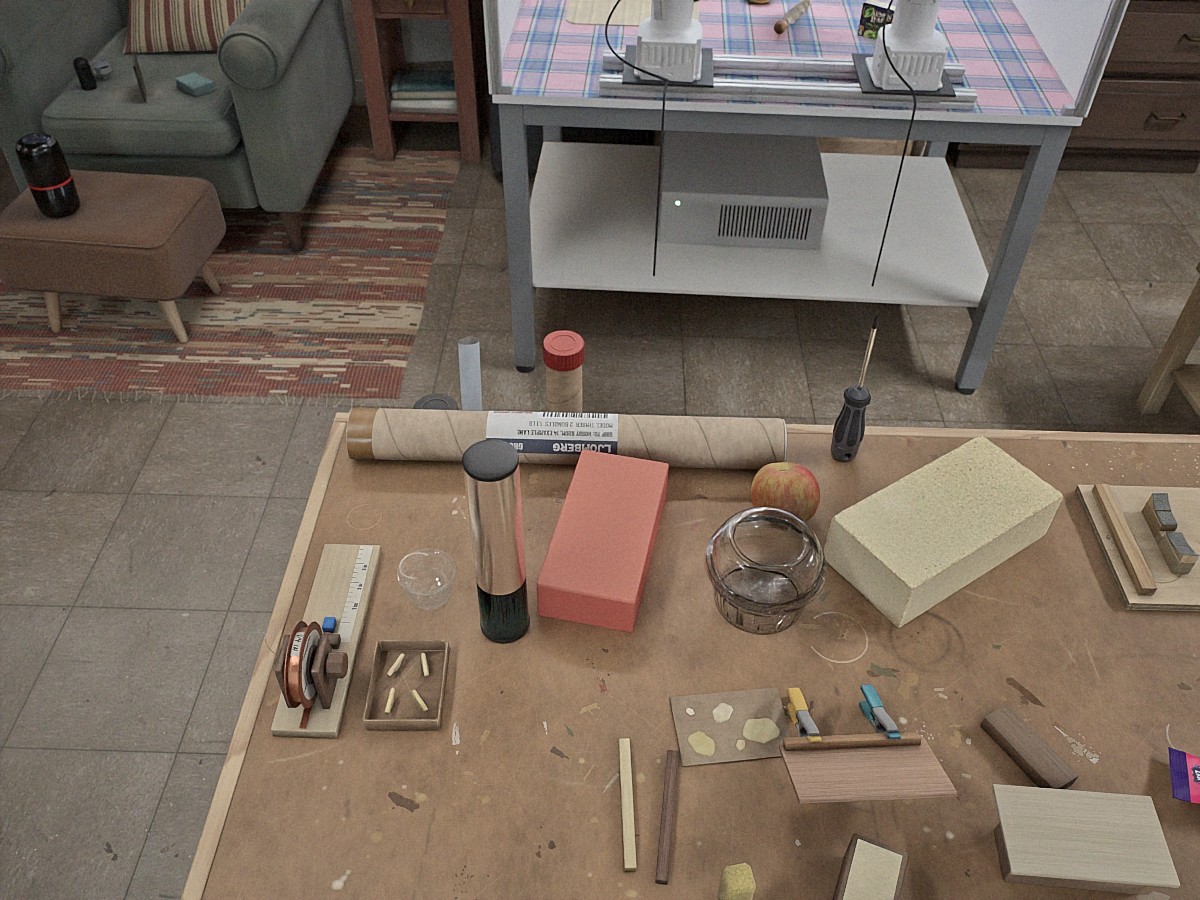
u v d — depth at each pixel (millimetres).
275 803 884
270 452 2290
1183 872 849
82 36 2793
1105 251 2925
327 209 3038
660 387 2467
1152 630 1028
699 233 2472
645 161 2796
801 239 2465
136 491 2198
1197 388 2275
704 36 2213
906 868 849
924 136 2009
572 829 870
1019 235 2148
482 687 971
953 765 917
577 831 869
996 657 1002
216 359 2521
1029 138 1998
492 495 859
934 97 1955
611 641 1011
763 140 2591
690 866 848
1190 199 3143
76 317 2639
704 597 1052
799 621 1031
